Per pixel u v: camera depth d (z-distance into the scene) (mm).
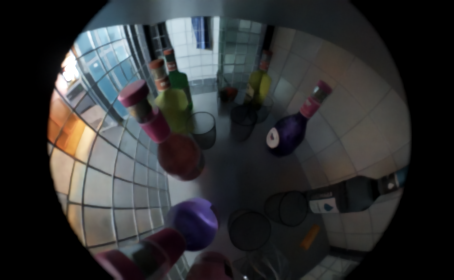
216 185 264
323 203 149
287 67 311
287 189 266
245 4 80
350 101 141
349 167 163
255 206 238
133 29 402
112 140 834
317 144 274
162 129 117
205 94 479
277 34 275
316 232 163
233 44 679
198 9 111
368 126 106
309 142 307
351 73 113
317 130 266
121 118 1039
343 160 183
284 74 339
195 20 703
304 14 54
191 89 1442
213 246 170
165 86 185
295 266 120
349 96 140
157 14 84
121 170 681
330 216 200
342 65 127
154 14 78
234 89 409
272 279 87
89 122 598
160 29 605
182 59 1102
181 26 722
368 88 85
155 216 548
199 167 217
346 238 105
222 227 202
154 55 244
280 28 245
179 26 714
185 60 1130
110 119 785
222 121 389
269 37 296
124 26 276
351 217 122
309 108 173
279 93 403
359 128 131
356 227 91
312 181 302
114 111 844
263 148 340
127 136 897
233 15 180
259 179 281
